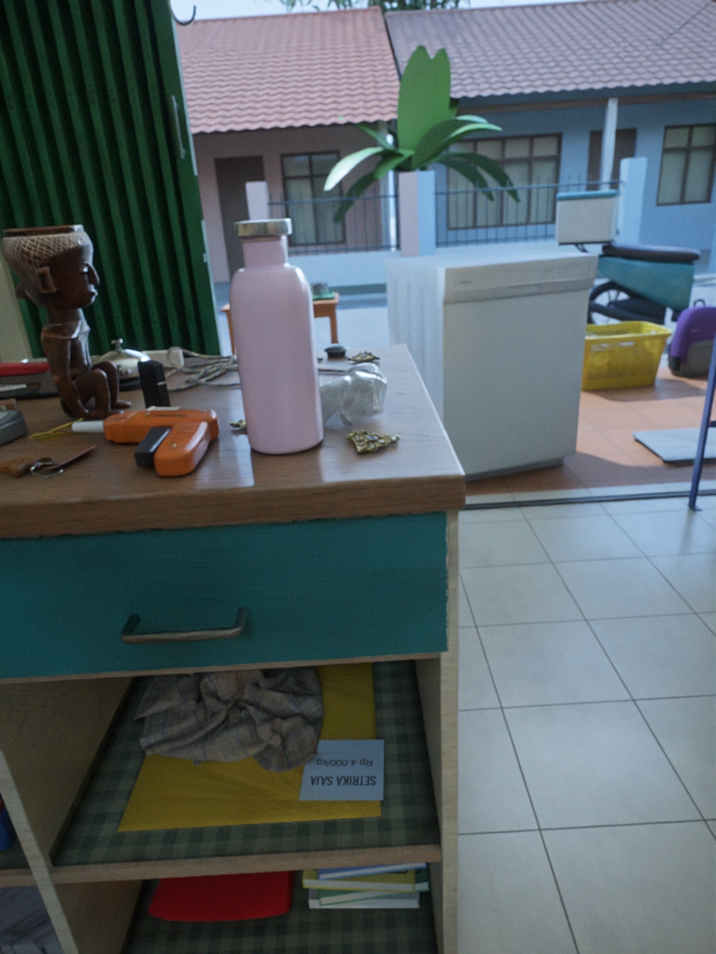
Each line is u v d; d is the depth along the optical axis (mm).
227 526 506
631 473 2540
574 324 2358
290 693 905
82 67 1756
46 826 695
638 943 934
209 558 517
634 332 3911
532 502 2337
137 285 2034
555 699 1404
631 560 1927
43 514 481
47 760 706
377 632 550
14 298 1984
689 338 3745
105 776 816
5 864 709
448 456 512
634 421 3134
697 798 1152
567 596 1770
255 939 887
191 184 1872
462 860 1069
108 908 835
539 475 2577
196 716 880
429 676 715
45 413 712
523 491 2441
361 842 708
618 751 1261
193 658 557
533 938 948
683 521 2139
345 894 901
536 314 2295
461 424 2369
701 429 2120
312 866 699
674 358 3833
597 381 3668
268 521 488
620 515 2207
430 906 915
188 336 2146
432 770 755
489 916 982
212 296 2000
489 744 1297
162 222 1951
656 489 2387
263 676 931
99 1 1698
